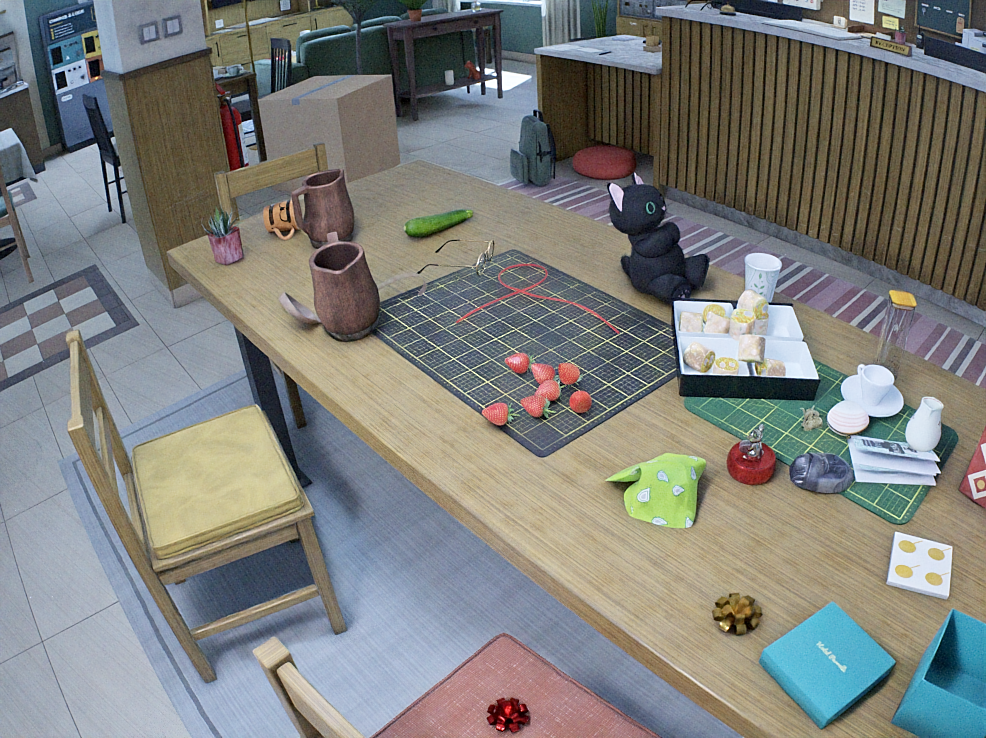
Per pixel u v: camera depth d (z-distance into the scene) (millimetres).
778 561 920
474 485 1093
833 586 870
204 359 2857
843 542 932
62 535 2031
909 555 881
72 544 1999
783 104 3081
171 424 2495
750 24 2967
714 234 3549
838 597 854
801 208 3257
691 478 1011
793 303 1484
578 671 1616
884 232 2943
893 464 1014
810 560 914
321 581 1618
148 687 1583
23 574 1881
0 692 1505
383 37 5415
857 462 1027
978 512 934
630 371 1308
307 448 2357
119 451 1601
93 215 4520
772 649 774
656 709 1506
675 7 3346
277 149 4286
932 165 2608
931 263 2802
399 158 4676
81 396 1265
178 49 2726
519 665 1121
